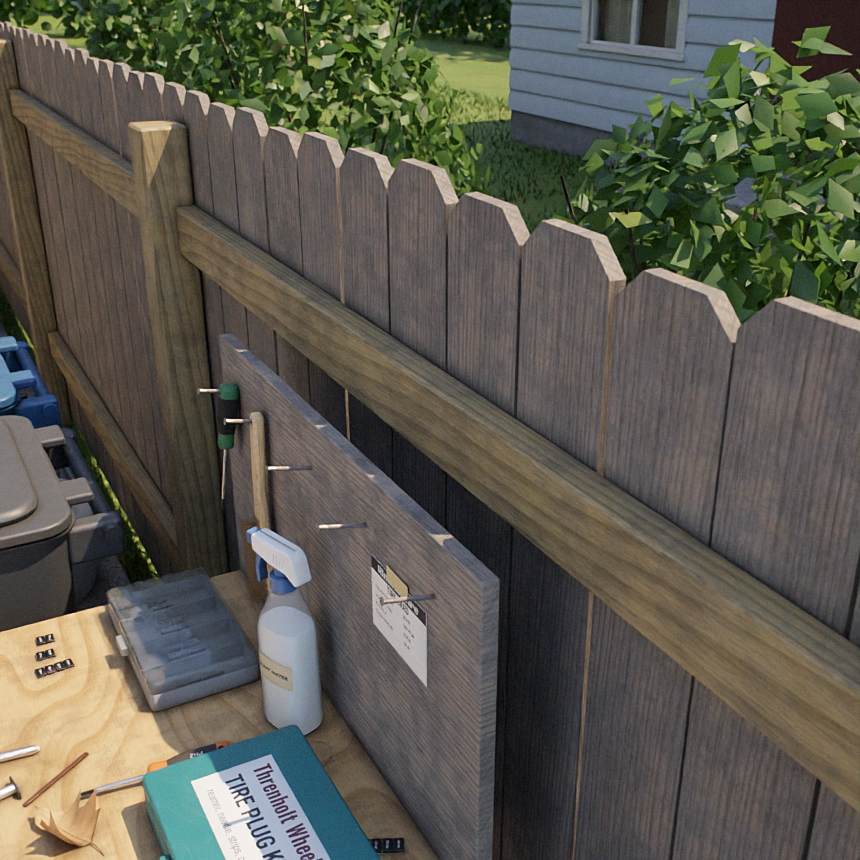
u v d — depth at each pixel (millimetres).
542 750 1174
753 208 2667
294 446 1326
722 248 2006
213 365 2114
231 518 2230
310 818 1139
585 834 1122
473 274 1100
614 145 2287
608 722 1036
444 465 1157
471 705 1000
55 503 1712
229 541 2286
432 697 1083
